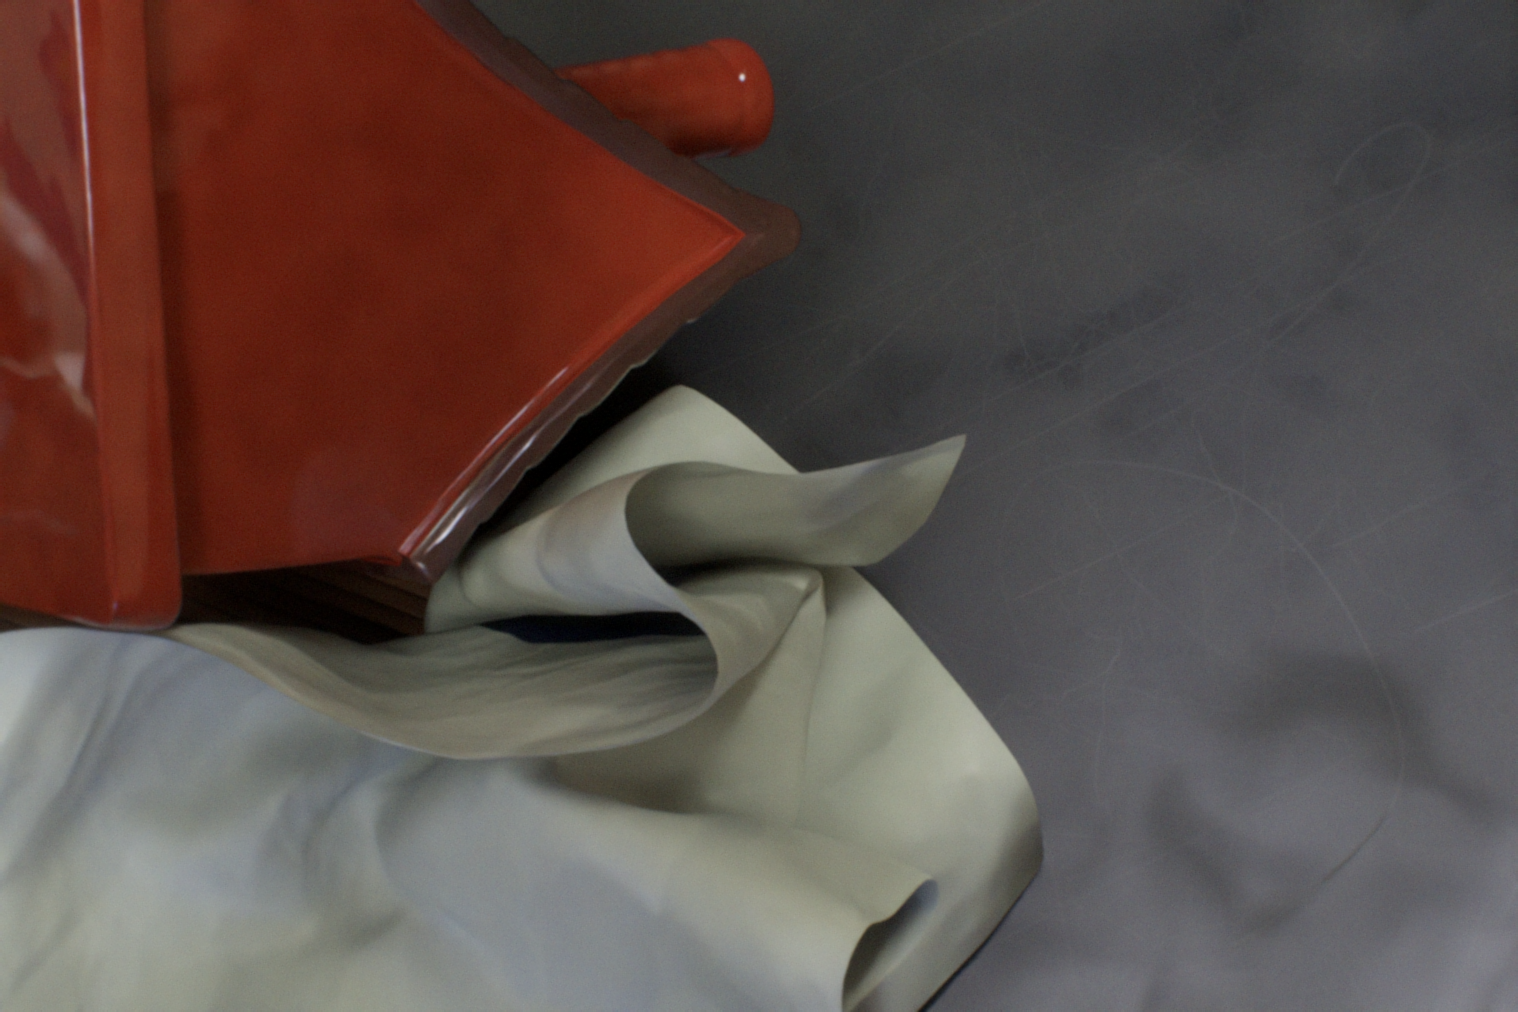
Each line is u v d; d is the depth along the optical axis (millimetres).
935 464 698
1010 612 731
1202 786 714
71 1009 674
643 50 791
